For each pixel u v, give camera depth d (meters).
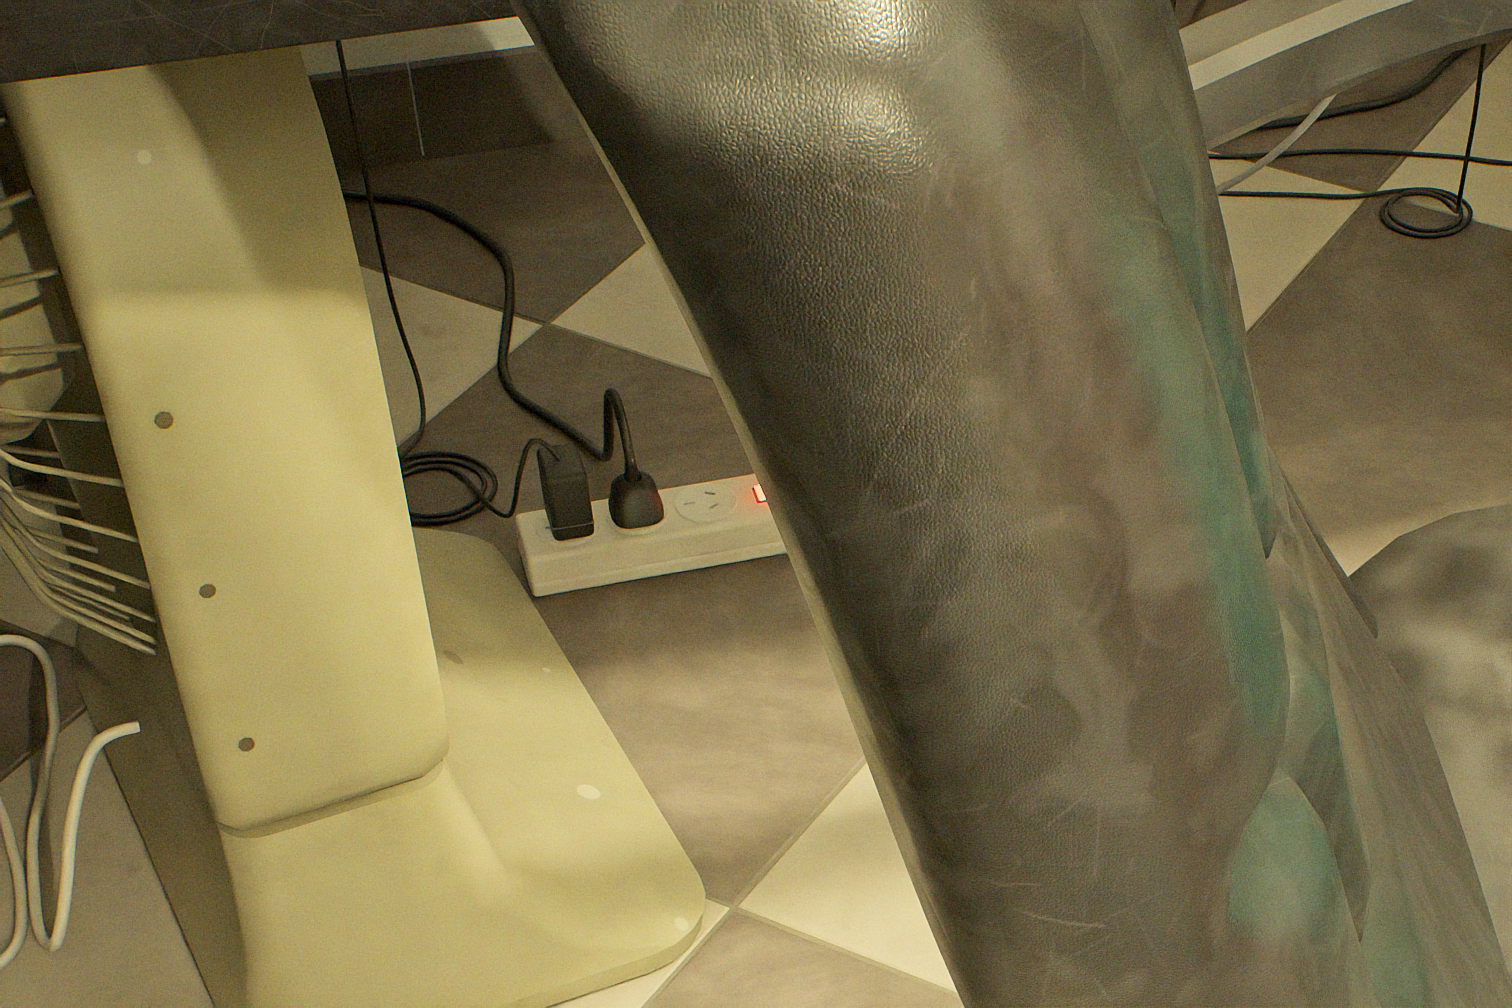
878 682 0.556
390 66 2.179
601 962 1.602
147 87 1.213
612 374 2.036
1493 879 0.953
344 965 1.521
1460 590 1.059
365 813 1.463
